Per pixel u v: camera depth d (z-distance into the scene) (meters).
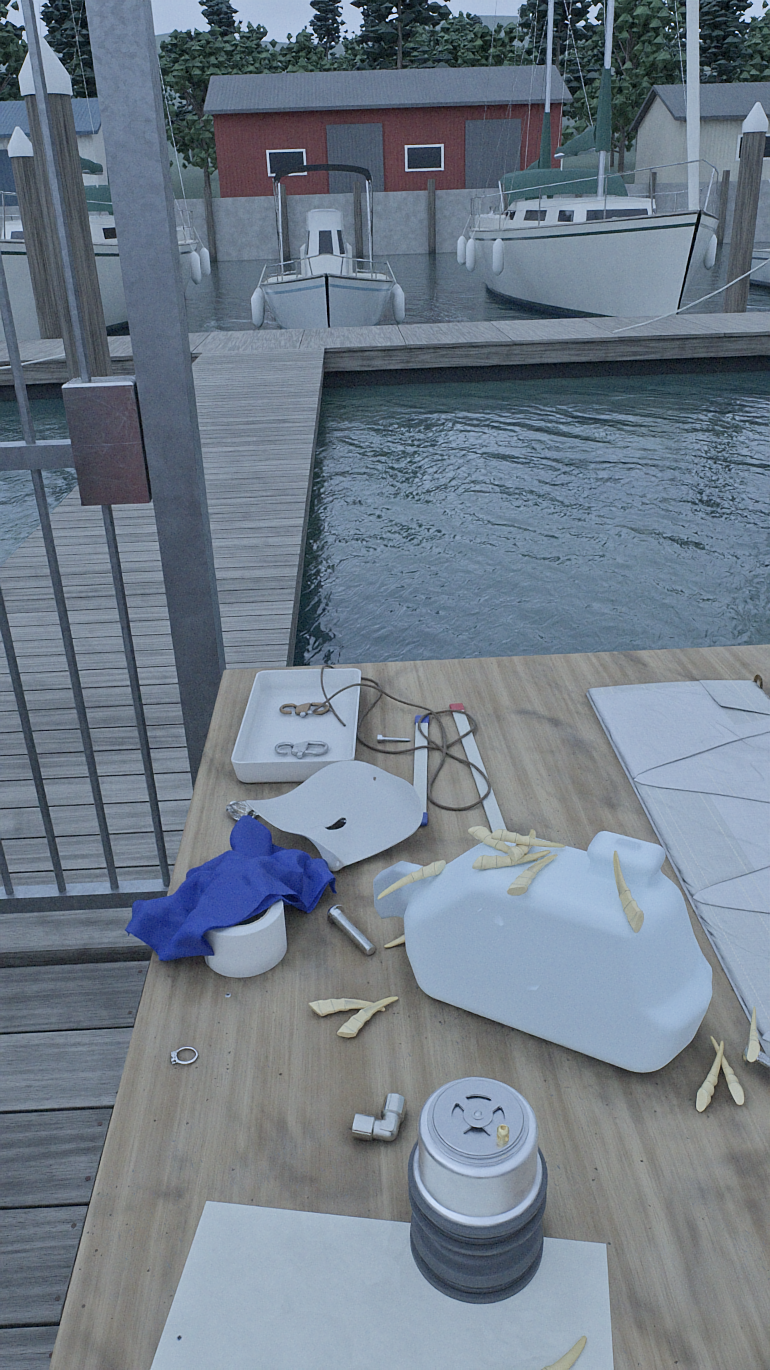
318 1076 0.797
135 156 1.448
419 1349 0.603
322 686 1.387
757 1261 0.646
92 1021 1.918
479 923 0.797
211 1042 0.833
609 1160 0.718
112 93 1.411
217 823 1.131
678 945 0.760
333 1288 0.639
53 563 1.748
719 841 1.056
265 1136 0.747
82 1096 1.754
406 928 0.847
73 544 4.703
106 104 1.417
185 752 2.860
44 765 2.818
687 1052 0.807
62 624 1.799
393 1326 0.616
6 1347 1.364
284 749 1.275
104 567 4.381
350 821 1.100
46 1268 1.467
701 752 1.220
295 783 1.204
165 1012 0.866
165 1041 0.836
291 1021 0.852
